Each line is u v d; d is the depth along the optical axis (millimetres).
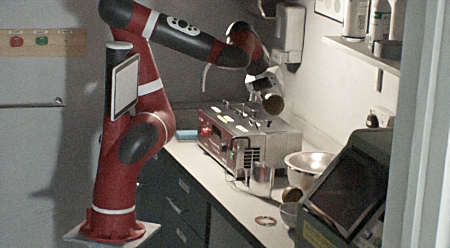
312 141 4297
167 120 3408
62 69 4634
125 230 3368
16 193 4712
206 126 4088
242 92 4959
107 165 3304
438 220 1513
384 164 2910
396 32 3675
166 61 4789
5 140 4631
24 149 4671
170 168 4159
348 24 3671
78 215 4841
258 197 3650
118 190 3316
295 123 4447
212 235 3804
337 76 4111
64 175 4767
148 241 4485
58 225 4821
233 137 3738
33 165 4705
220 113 4053
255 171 3649
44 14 4543
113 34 3445
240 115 4032
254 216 3467
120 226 3356
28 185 4722
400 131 1604
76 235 3370
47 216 4791
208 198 3685
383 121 3692
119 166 3282
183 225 4032
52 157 4725
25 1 4501
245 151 3796
